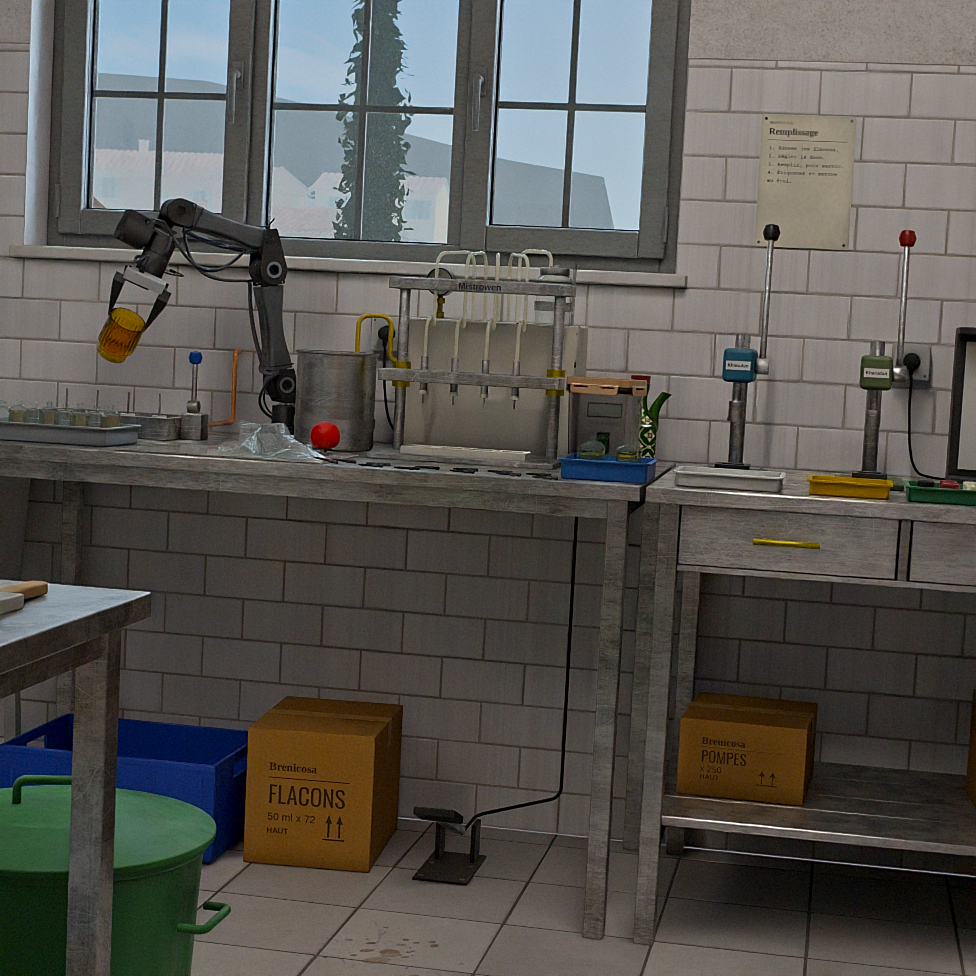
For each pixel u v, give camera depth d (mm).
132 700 4559
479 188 4402
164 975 2410
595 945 3588
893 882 4116
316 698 4329
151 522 4515
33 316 4534
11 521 4335
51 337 4529
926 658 4182
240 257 4395
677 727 4227
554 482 3545
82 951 2113
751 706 3941
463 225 4416
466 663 4389
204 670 4517
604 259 4379
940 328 4123
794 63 4140
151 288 4018
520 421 4056
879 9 4096
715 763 3781
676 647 4290
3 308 4547
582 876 4043
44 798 2497
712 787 3787
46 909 2297
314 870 3985
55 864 2291
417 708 4420
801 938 3696
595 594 4317
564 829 4373
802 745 3737
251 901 3749
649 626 4222
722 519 3517
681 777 3802
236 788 4109
